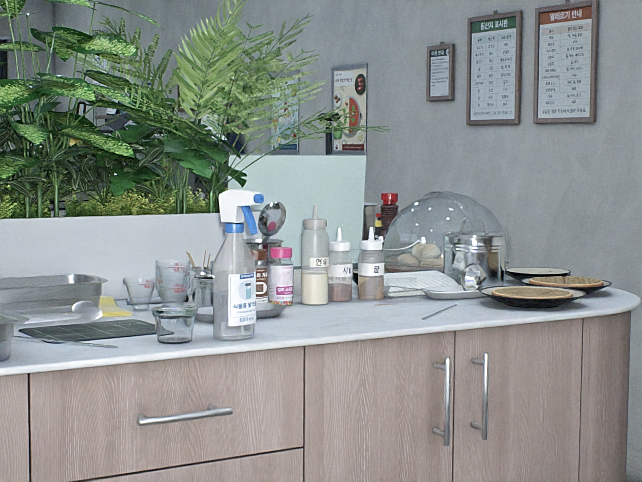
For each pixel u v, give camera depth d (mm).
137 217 2507
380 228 4194
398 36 5300
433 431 2191
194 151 2596
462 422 2230
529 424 2323
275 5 6272
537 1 4493
